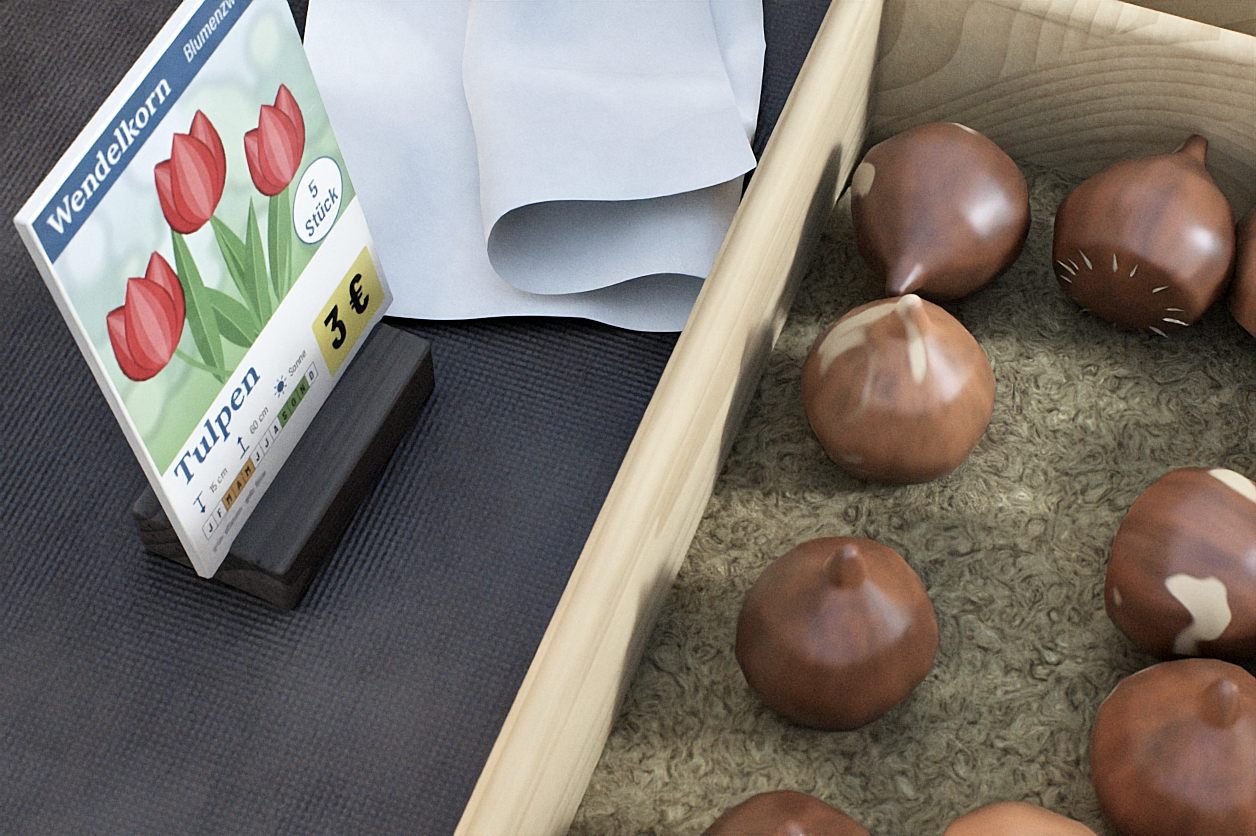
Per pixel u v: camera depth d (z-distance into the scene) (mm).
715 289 494
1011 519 519
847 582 464
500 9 636
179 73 477
